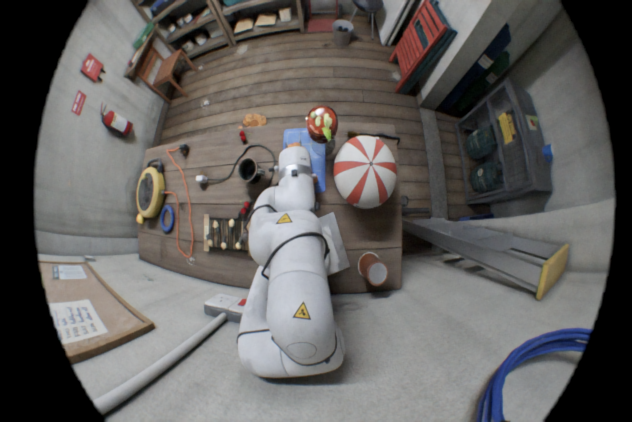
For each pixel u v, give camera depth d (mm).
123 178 1110
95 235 666
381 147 544
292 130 719
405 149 1598
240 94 1707
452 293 502
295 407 165
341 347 206
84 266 204
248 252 648
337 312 498
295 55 1755
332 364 187
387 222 673
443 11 841
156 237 679
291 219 265
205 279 655
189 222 685
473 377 142
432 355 242
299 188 347
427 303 478
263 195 335
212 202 694
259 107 1677
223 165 718
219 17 1336
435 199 1536
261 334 215
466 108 1662
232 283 653
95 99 498
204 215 668
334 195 688
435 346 266
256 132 726
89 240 559
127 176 1173
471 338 241
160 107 1594
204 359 219
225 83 1737
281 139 719
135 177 1306
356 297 611
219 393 156
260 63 1759
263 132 725
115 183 988
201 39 1626
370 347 315
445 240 801
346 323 429
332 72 1712
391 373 226
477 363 166
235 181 702
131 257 637
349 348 318
